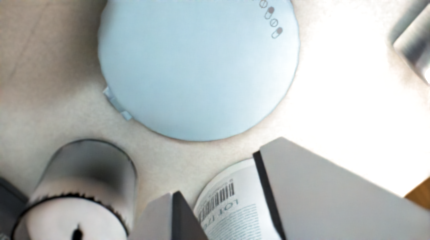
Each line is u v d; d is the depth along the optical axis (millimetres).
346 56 338
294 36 301
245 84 301
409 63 305
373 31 334
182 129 309
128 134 339
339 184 106
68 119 333
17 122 331
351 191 102
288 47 301
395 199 94
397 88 347
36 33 316
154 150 344
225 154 349
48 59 321
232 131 314
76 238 291
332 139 353
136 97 301
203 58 292
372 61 340
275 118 345
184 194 355
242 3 289
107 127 337
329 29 332
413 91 348
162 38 288
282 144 134
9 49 317
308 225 99
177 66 293
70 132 335
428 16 307
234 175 336
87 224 306
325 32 332
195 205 355
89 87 328
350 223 94
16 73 322
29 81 324
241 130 315
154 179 350
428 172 367
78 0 313
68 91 328
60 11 314
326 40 333
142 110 304
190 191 355
